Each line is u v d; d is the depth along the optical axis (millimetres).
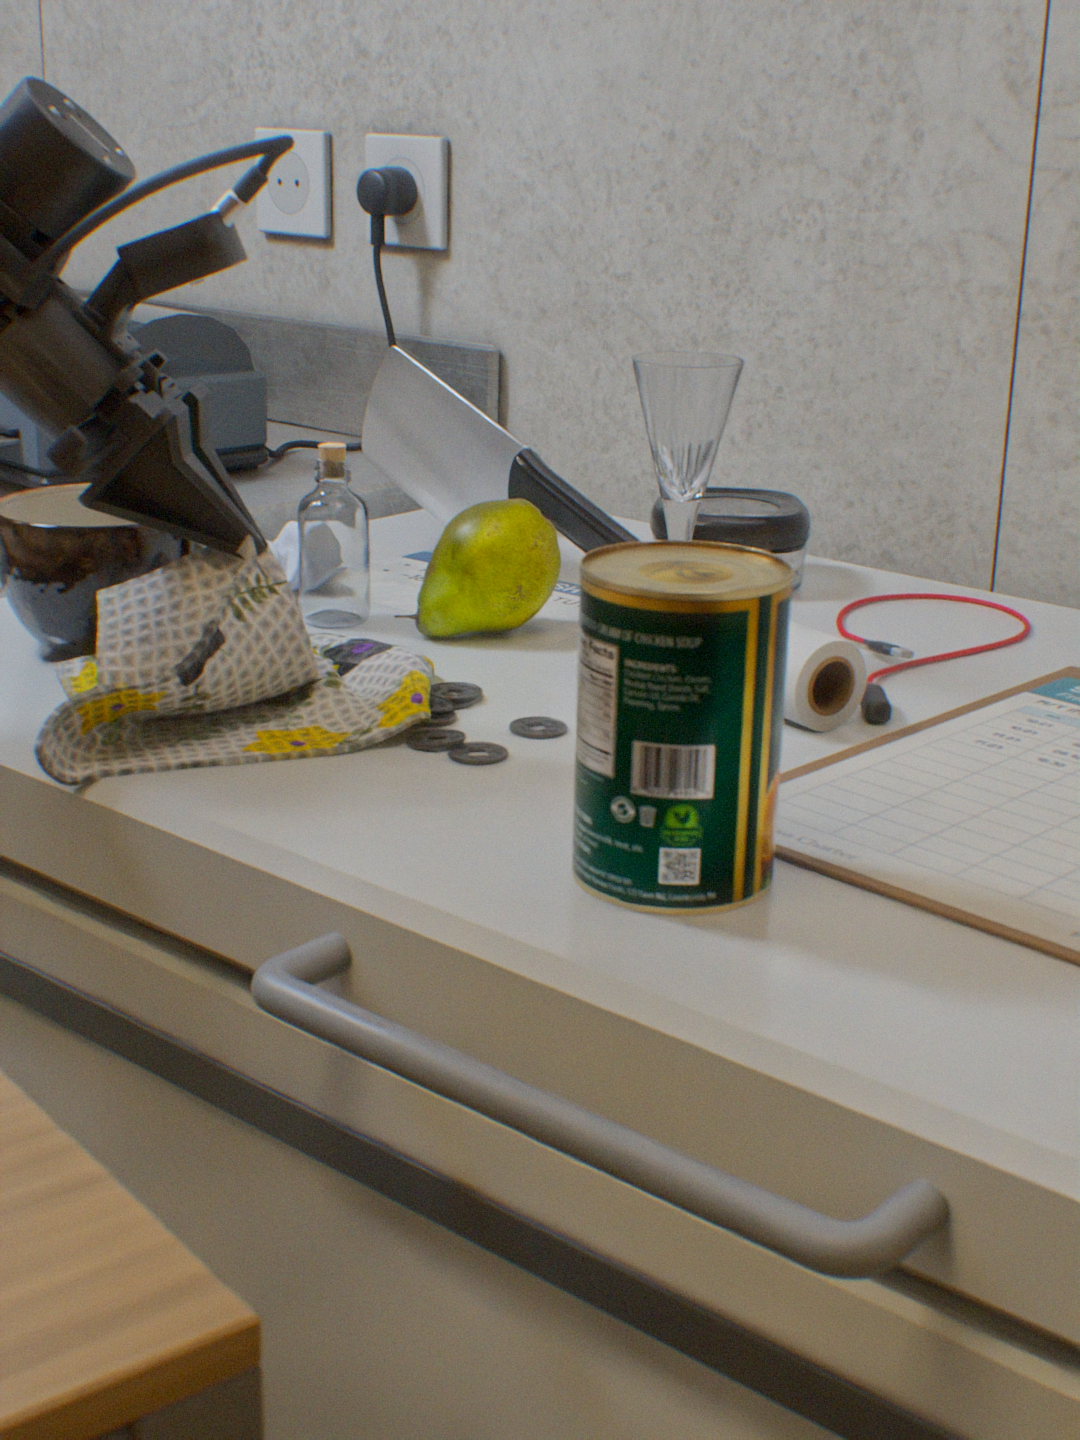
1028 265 1179
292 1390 841
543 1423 735
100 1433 476
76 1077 900
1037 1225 562
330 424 1596
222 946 795
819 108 1249
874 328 1258
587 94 1367
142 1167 880
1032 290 1181
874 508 1289
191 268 840
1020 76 1155
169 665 890
